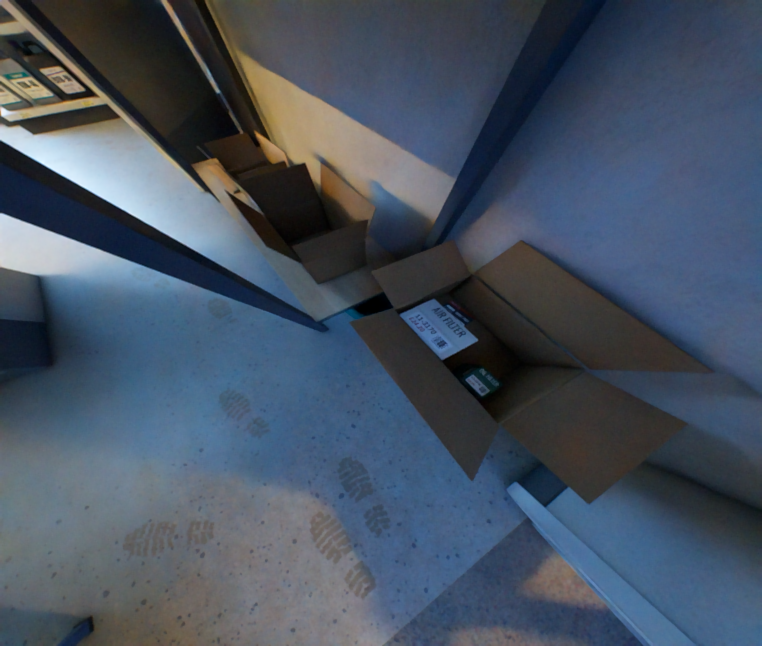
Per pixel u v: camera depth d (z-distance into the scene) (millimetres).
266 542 558
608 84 191
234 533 567
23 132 1548
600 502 473
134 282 939
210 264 221
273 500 597
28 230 1088
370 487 610
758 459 304
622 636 486
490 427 322
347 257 593
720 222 194
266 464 636
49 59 1317
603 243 274
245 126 1295
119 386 738
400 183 511
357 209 500
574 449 290
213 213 1144
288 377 751
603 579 363
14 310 795
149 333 828
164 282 939
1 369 666
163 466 634
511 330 482
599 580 364
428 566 538
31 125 1488
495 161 287
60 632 491
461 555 547
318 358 782
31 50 1362
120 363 775
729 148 167
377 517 581
